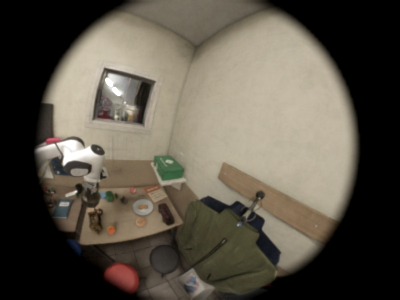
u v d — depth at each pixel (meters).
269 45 0.239
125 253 0.502
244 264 0.156
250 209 0.208
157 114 0.894
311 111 0.172
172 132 1.052
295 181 0.214
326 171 0.127
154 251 0.494
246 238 0.188
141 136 0.863
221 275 0.195
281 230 0.202
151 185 1.102
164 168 0.663
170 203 0.895
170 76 0.819
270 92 0.295
